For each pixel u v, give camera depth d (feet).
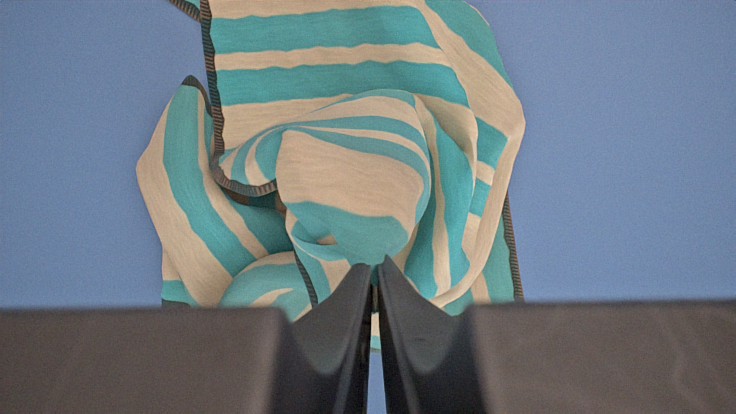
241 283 0.691
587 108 0.813
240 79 0.773
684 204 0.838
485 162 0.747
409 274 0.717
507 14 0.791
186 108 0.702
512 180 0.817
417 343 0.257
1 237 0.780
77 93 0.766
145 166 0.711
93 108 0.769
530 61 0.800
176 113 0.698
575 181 0.823
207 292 0.774
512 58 0.798
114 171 0.780
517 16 0.792
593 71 0.807
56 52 0.758
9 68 0.757
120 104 0.771
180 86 0.714
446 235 0.689
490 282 0.827
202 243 0.724
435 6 0.765
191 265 0.748
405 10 0.694
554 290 0.839
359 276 0.390
